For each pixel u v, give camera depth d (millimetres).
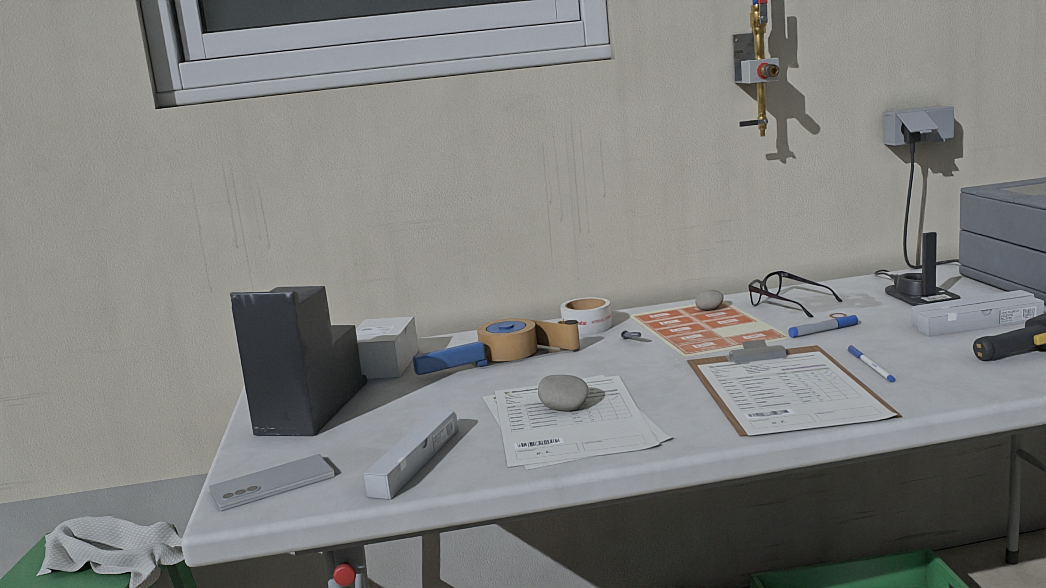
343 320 1869
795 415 1293
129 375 1830
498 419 1400
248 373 1404
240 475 1295
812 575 1923
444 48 1802
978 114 1973
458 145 1821
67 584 1609
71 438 1842
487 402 1474
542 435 1323
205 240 1790
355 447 1352
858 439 1236
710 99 1876
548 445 1287
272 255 1817
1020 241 1689
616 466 1204
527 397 1476
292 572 1984
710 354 1589
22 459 1837
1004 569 2116
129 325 1807
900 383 1375
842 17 1876
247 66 1754
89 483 1870
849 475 2138
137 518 1903
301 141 1774
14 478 1844
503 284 1902
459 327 1910
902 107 1942
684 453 1221
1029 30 1945
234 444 1410
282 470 1275
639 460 1214
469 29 1820
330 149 1785
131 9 1671
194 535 1135
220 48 1758
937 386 1348
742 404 1351
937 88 1944
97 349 1808
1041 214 1622
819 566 1921
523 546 2053
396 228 1841
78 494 1872
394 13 1809
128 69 1695
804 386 1394
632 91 1848
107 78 1693
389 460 1209
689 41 1841
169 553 1625
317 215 1812
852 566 1926
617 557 2096
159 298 1803
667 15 1822
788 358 1520
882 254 2016
